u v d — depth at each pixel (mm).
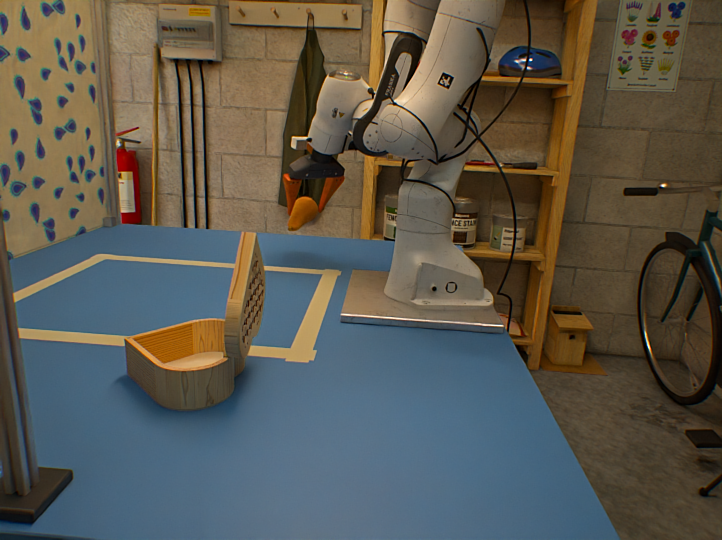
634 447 1859
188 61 2419
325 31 2362
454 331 923
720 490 1655
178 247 1391
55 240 1362
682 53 2230
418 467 553
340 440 592
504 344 879
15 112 1187
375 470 544
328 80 1105
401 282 1010
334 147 1180
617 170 2387
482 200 2488
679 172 2360
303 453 566
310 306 1007
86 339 813
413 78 914
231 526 460
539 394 719
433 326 927
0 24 1125
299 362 775
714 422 2051
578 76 2065
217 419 620
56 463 529
